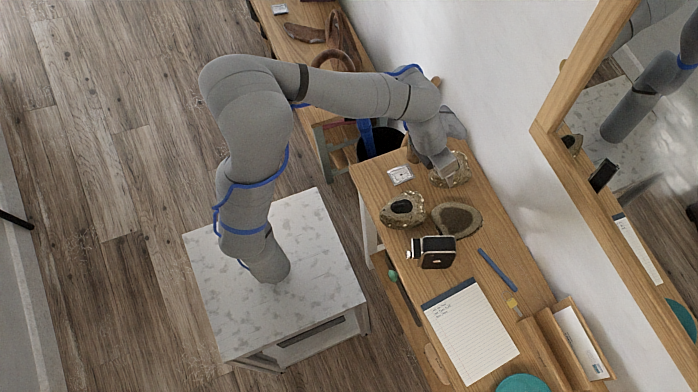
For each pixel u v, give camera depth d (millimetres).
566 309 918
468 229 1012
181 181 1880
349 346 1717
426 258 943
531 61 770
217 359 1647
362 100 642
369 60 1626
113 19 2130
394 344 1739
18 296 1554
